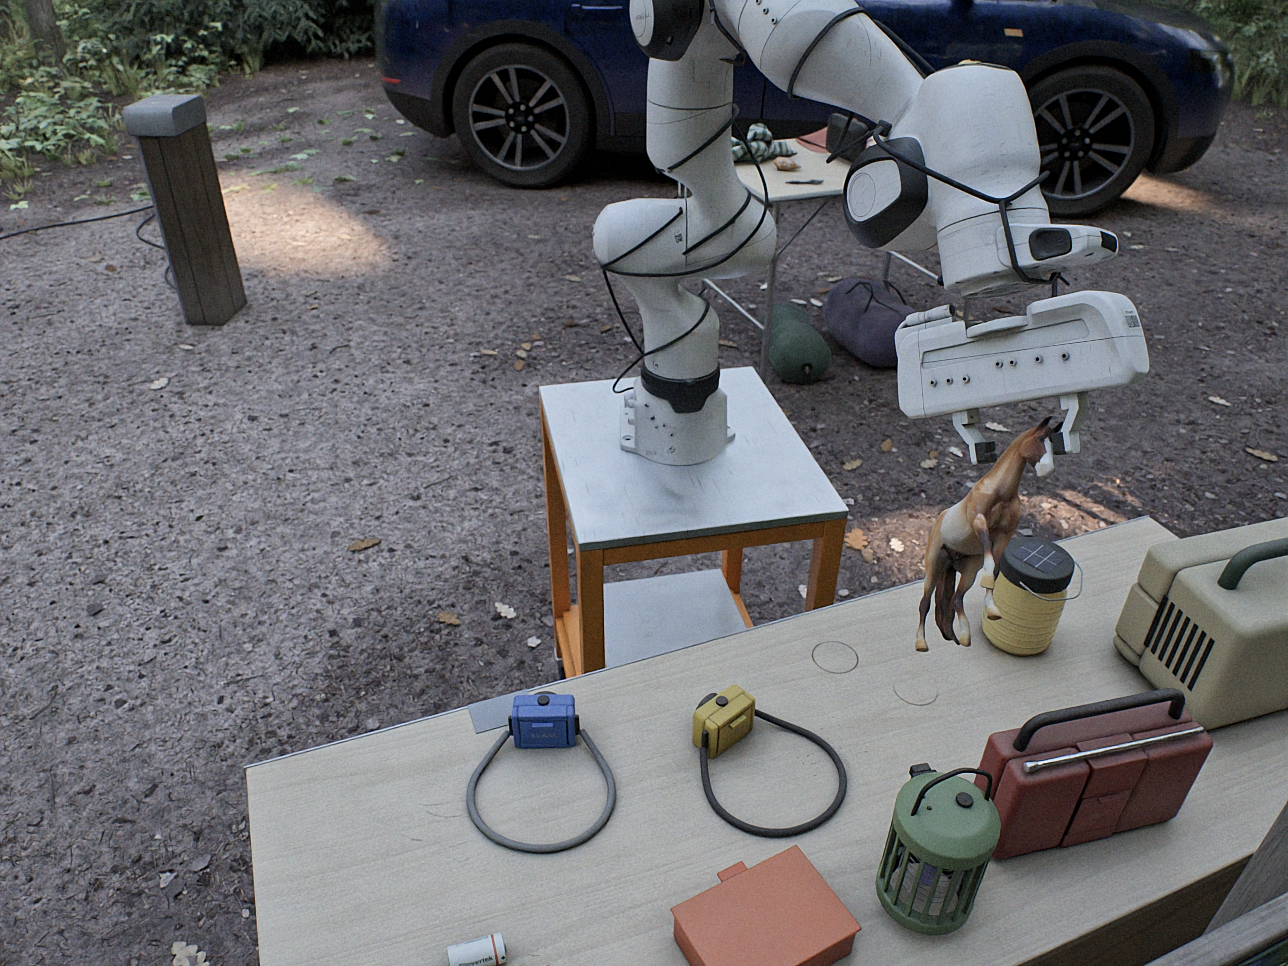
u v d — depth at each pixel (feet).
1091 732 2.862
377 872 2.909
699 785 3.196
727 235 4.122
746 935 2.605
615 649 5.511
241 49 25.809
